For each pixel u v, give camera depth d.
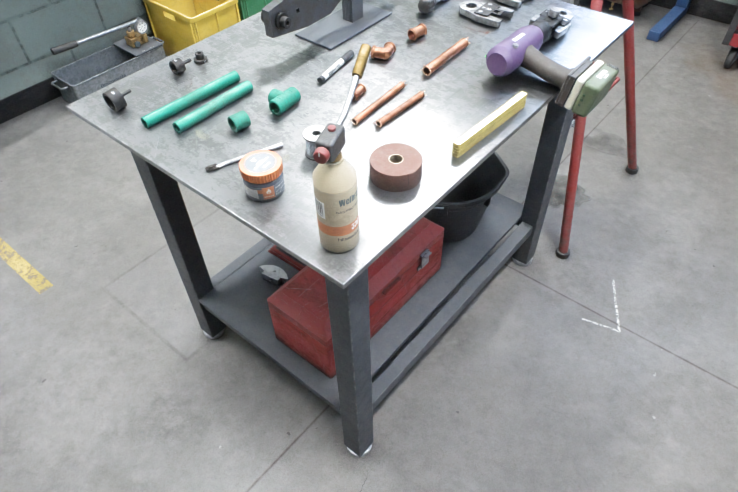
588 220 2.211
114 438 1.655
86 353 1.852
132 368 1.810
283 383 1.761
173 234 1.518
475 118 1.198
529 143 2.546
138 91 1.295
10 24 2.575
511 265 2.065
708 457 1.583
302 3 1.328
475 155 1.115
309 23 1.375
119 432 1.667
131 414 1.704
